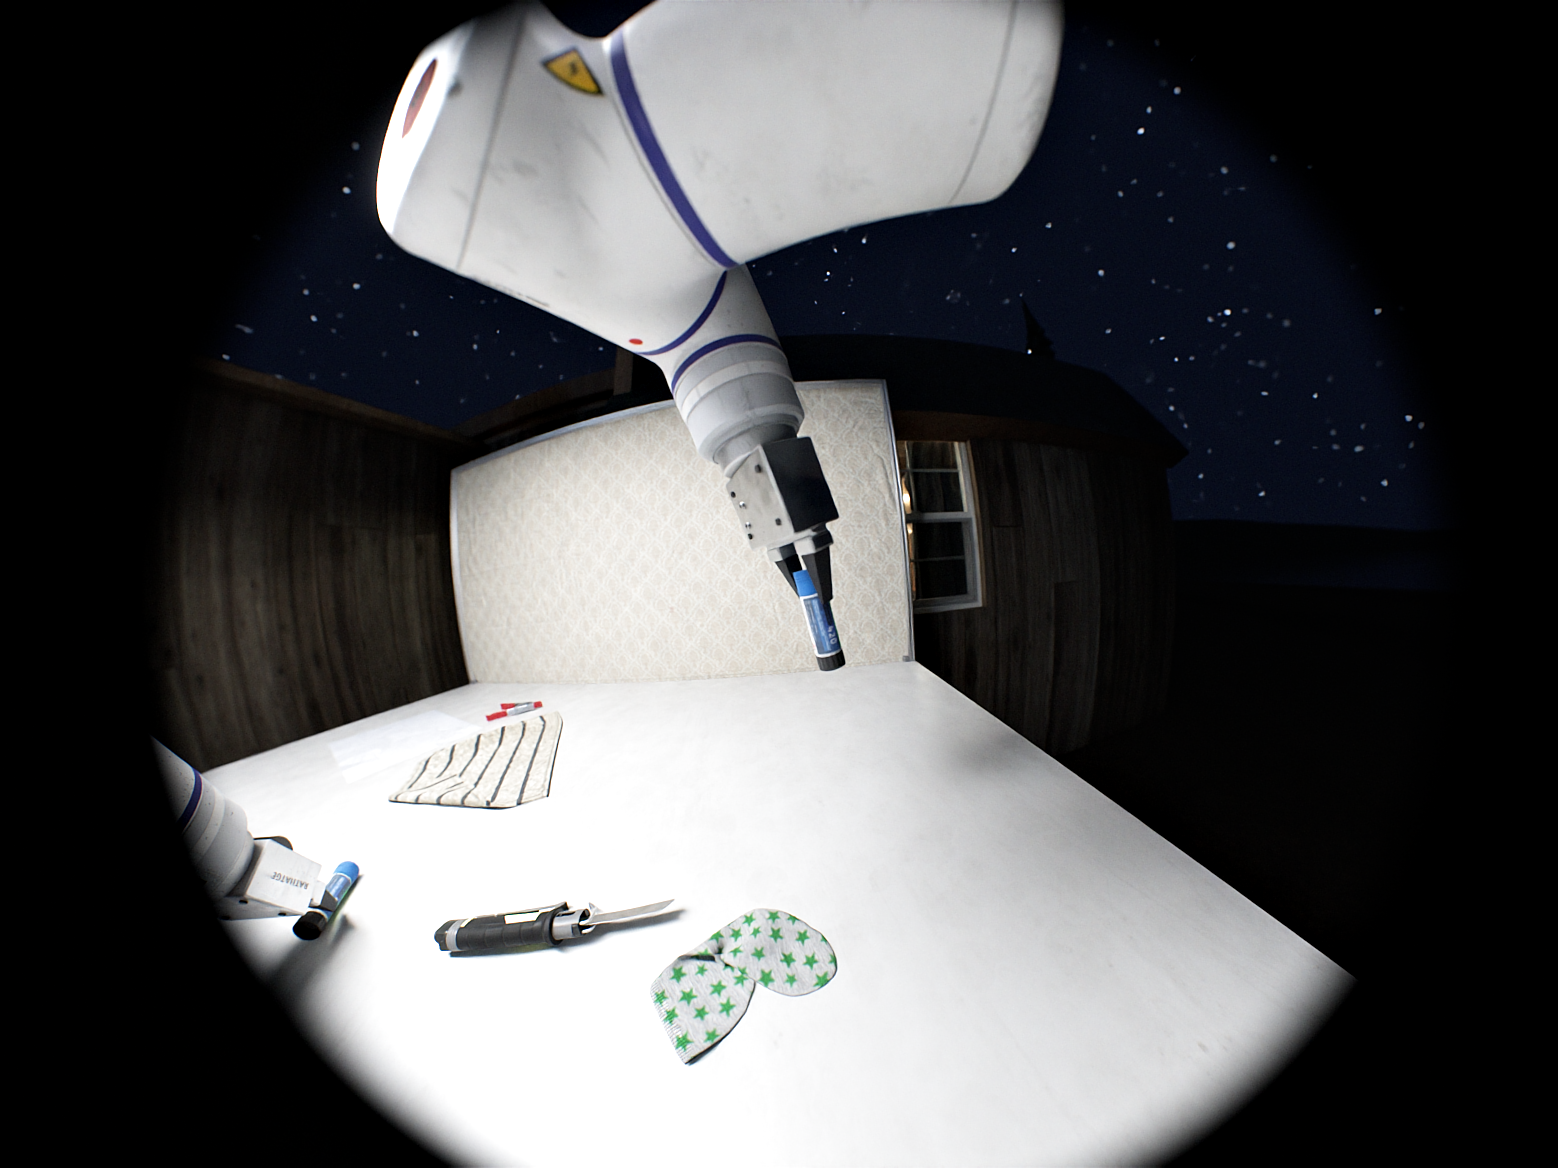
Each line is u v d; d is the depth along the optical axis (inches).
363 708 31.46
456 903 5.44
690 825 11.78
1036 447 46.20
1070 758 49.83
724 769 16.50
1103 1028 2.39
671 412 33.14
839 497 34.37
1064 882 6.47
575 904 6.95
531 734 19.81
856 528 34.66
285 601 19.09
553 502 33.54
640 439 33.30
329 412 22.53
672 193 2.20
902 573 35.13
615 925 6.50
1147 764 39.85
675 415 33.18
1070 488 47.13
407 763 12.77
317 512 24.14
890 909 7.25
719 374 6.31
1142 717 51.86
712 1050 3.42
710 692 30.59
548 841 9.64
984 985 4.34
